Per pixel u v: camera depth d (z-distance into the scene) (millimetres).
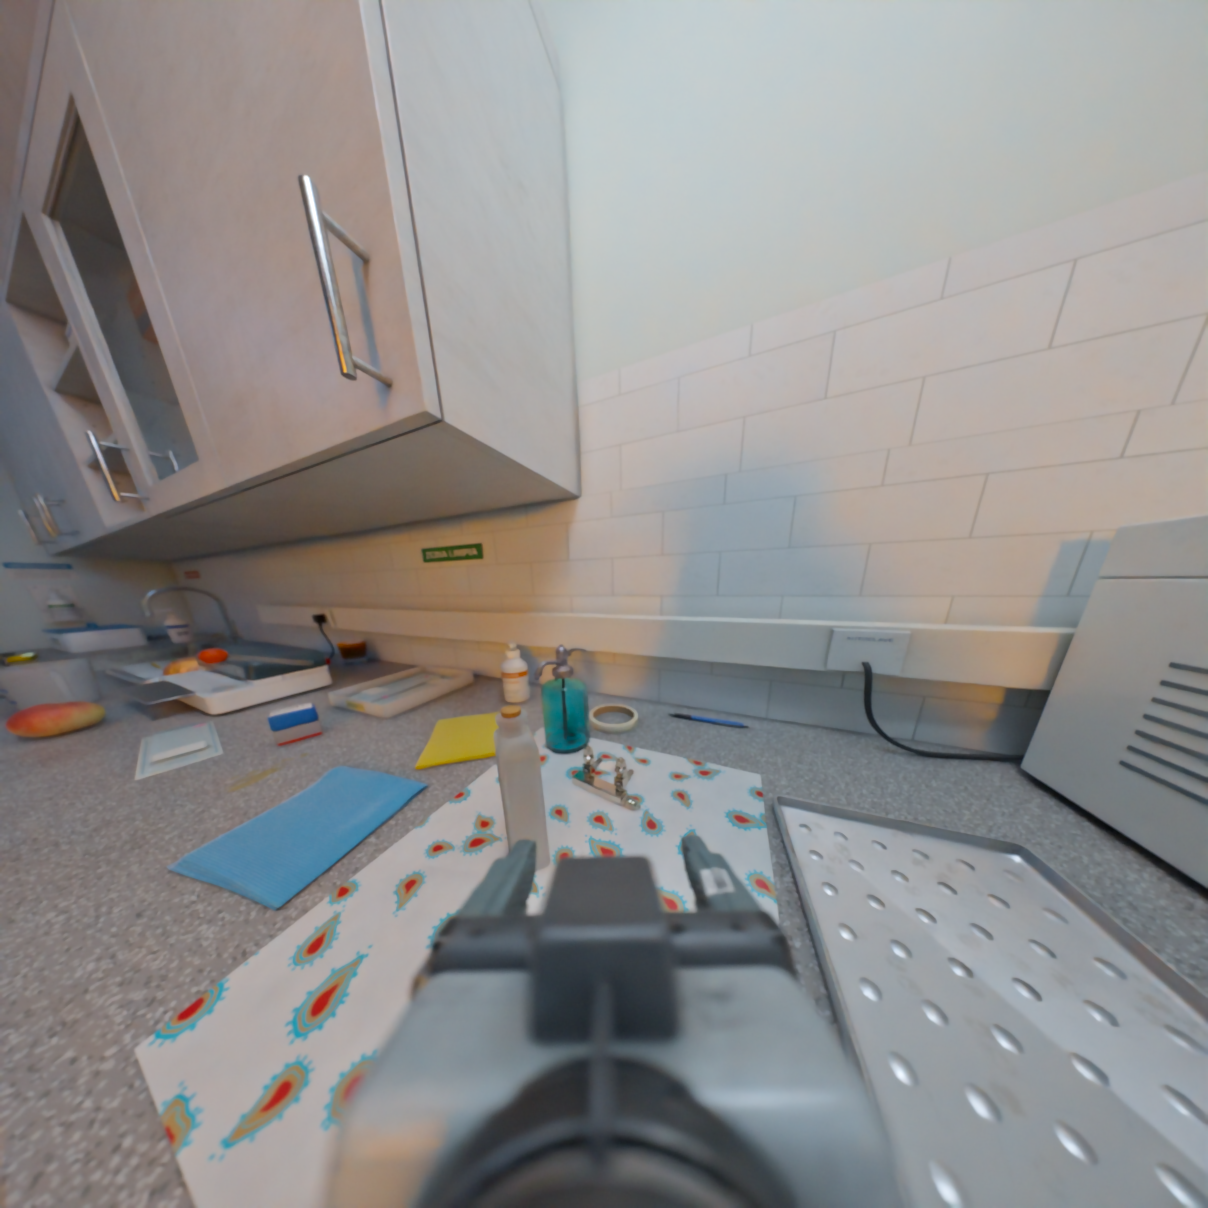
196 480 520
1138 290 286
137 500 871
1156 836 250
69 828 315
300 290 307
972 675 373
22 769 422
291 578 1116
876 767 390
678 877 250
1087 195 289
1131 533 281
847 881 242
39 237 532
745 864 260
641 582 563
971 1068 149
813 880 243
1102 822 297
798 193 365
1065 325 307
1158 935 204
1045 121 288
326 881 253
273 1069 154
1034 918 214
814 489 424
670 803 333
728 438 450
